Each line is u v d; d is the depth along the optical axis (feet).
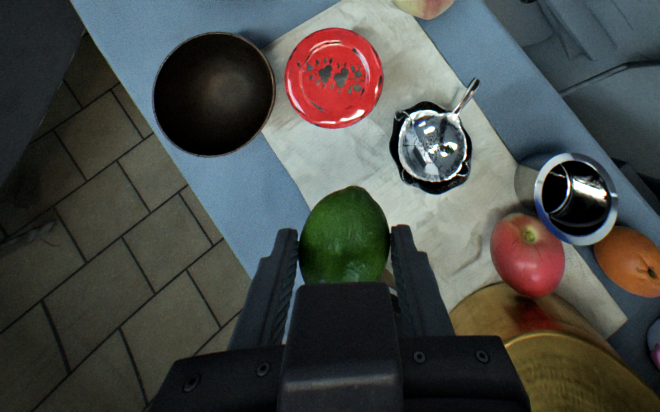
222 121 1.473
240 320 0.552
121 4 1.624
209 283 4.213
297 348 0.366
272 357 0.450
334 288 0.444
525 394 0.419
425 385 0.418
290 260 0.700
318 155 1.556
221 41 1.418
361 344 0.369
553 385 1.216
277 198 1.532
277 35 1.629
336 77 1.212
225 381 0.430
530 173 1.458
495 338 0.473
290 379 0.343
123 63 1.589
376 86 1.208
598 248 1.479
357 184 1.546
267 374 0.432
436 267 1.511
